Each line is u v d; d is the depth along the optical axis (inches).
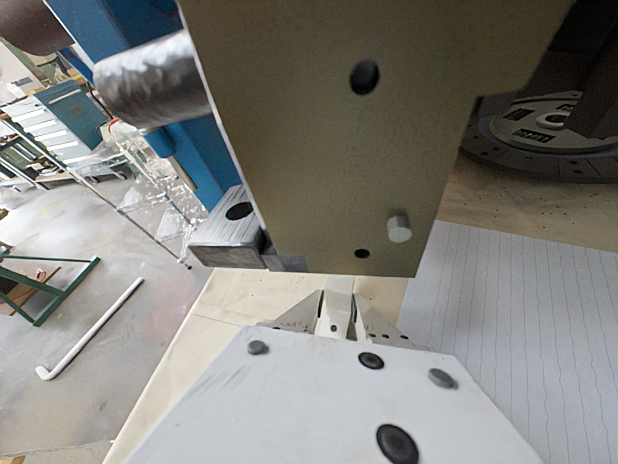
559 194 7.88
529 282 6.24
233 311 7.87
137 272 56.46
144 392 6.65
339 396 1.99
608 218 6.90
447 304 6.38
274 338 2.87
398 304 6.73
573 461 4.04
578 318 5.44
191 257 50.28
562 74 6.15
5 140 111.86
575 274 6.09
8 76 90.39
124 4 6.14
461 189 9.14
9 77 90.68
